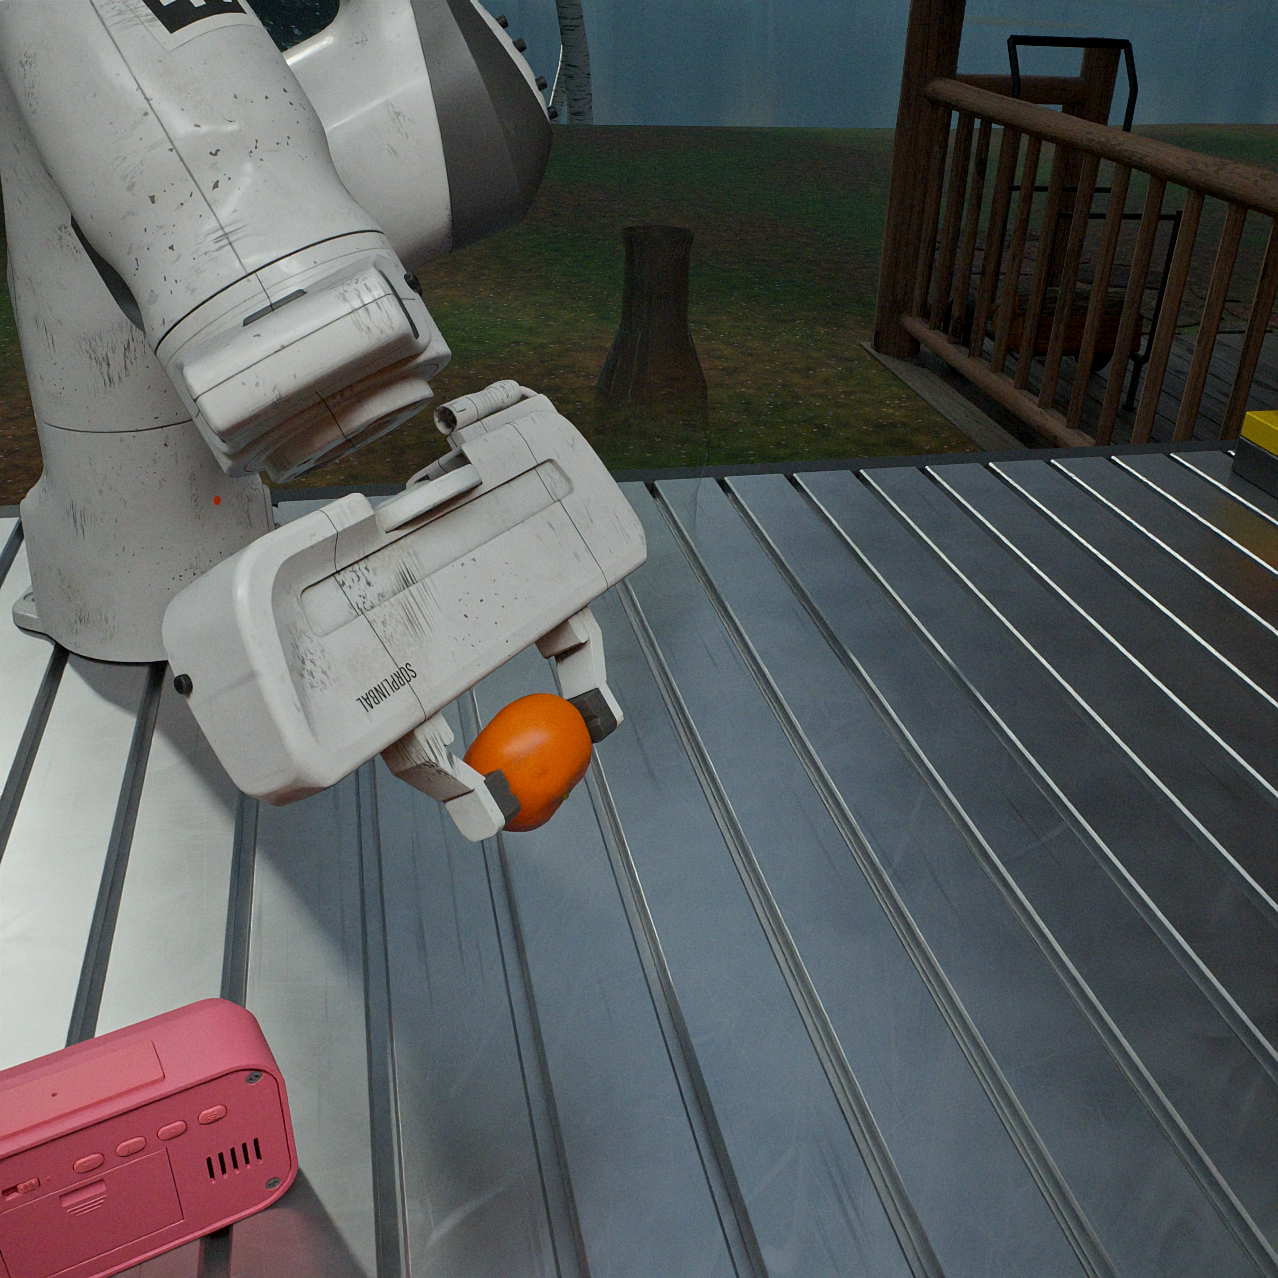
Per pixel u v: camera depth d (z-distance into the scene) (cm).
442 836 62.9
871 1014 53.5
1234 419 267.2
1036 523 98.6
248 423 35.9
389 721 39.2
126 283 42.0
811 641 81.2
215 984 53.7
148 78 38.2
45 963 54.4
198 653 37.5
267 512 79.2
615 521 50.3
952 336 396.7
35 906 57.5
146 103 38.2
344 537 39.2
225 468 42.1
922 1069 50.9
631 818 64.7
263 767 37.3
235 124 39.0
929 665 79.0
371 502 98.0
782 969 57.3
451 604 42.6
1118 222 306.0
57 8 38.0
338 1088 49.2
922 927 58.2
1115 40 386.3
